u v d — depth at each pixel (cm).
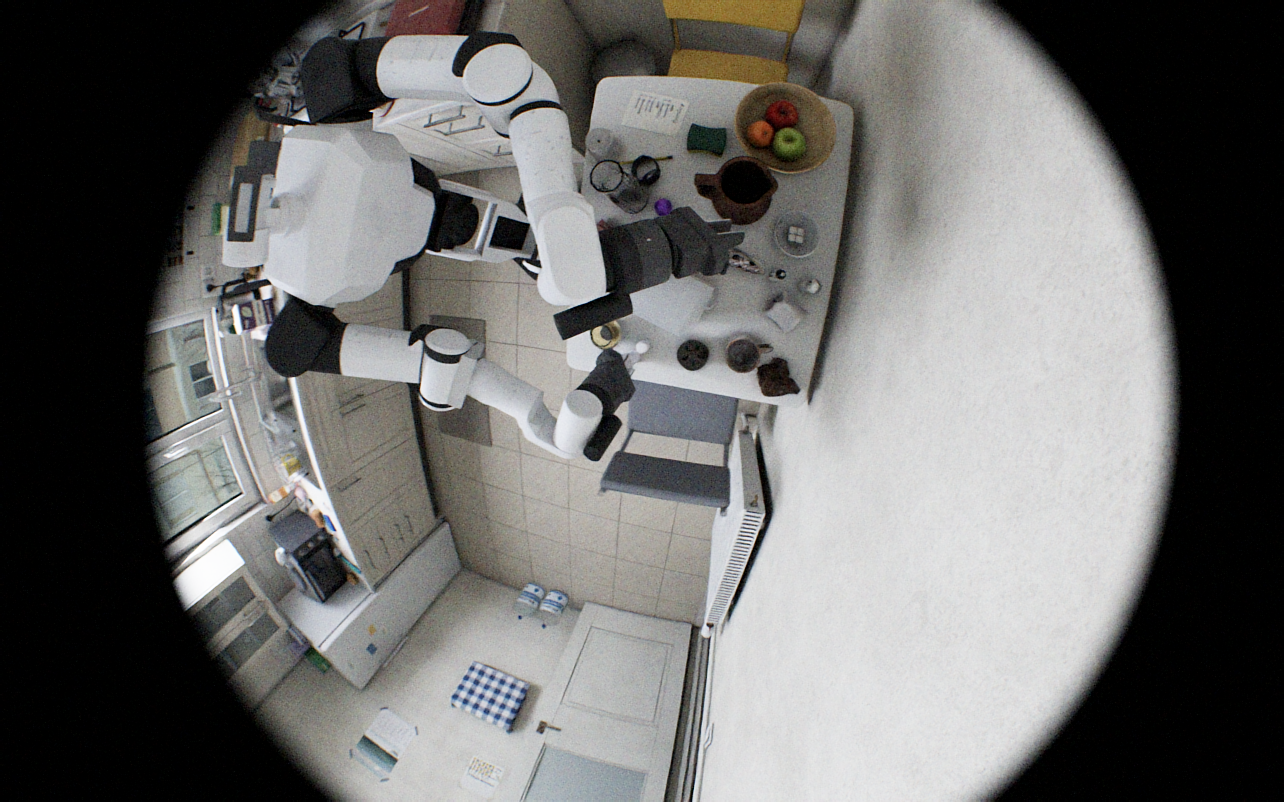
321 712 98.6
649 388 119.1
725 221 46.0
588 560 220.9
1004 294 22.8
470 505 225.9
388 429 172.2
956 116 25.9
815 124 59.5
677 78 62.5
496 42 23.3
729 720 76.1
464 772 107.7
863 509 47.0
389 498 176.0
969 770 10.7
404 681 147.7
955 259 30.9
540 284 39.6
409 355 47.9
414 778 92.1
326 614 126.7
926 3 22.6
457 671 169.5
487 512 224.7
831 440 66.8
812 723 37.4
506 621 219.5
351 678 120.1
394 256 44.1
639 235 37.7
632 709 159.6
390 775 86.9
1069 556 12.1
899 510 37.3
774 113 56.6
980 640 17.5
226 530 90.1
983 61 17.5
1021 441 19.7
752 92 56.2
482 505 223.0
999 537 19.8
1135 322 8.7
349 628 128.3
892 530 37.6
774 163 65.1
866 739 24.8
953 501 27.4
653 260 38.8
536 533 221.3
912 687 22.8
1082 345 13.7
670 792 113.4
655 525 199.5
